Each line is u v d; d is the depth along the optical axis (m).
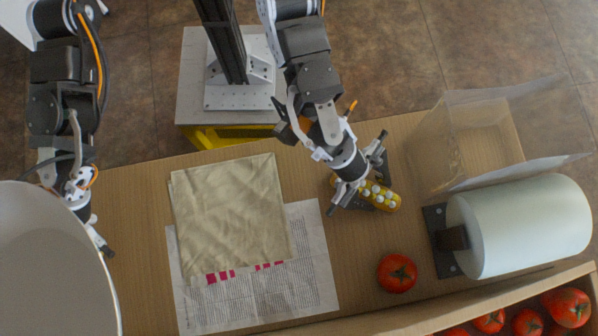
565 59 1.651
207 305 0.707
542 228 0.560
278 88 1.116
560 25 1.691
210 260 0.722
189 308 0.706
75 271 0.432
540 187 0.593
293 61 0.551
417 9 1.706
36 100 0.472
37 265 0.434
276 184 0.753
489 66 1.643
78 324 0.419
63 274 0.432
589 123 1.583
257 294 0.712
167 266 0.724
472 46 1.664
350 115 1.596
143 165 0.767
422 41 1.670
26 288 0.428
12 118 1.610
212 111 1.102
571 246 0.574
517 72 1.636
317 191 0.753
